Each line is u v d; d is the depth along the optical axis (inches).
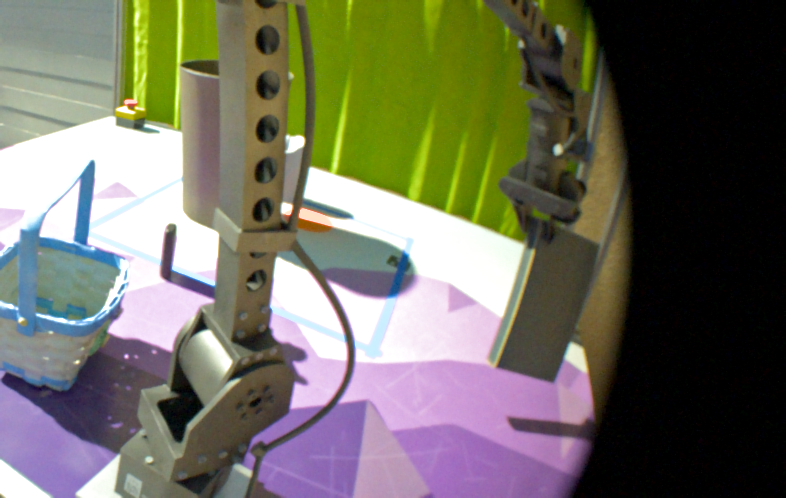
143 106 65.24
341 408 21.59
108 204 42.73
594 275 20.44
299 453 19.56
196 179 37.57
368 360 24.41
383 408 21.11
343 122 47.18
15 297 27.31
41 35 88.59
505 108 33.56
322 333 26.90
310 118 11.08
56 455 20.59
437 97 38.74
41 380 23.65
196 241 37.00
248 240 12.70
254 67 10.74
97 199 43.62
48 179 47.64
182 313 29.34
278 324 27.95
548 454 15.30
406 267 32.81
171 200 43.44
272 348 13.87
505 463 15.96
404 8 38.41
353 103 45.91
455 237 36.93
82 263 27.63
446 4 34.62
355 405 21.62
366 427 20.23
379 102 43.84
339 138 48.14
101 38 79.48
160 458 16.21
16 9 90.60
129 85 66.35
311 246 36.06
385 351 24.89
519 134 33.32
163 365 25.46
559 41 11.68
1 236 37.94
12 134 102.93
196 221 39.43
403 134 43.36
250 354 13.79
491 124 35.47
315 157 51.32
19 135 101.49
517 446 16.56
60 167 50.38
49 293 28.78
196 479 15.77
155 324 28.51
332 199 43.98
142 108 65.50
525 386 19.99
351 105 46.03
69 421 22.33
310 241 36.76
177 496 15.87
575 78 12.35
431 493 15.98
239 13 10.29
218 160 35.47
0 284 25.80
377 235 37.49
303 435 20.45
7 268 26.43
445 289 29.85
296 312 28.87
